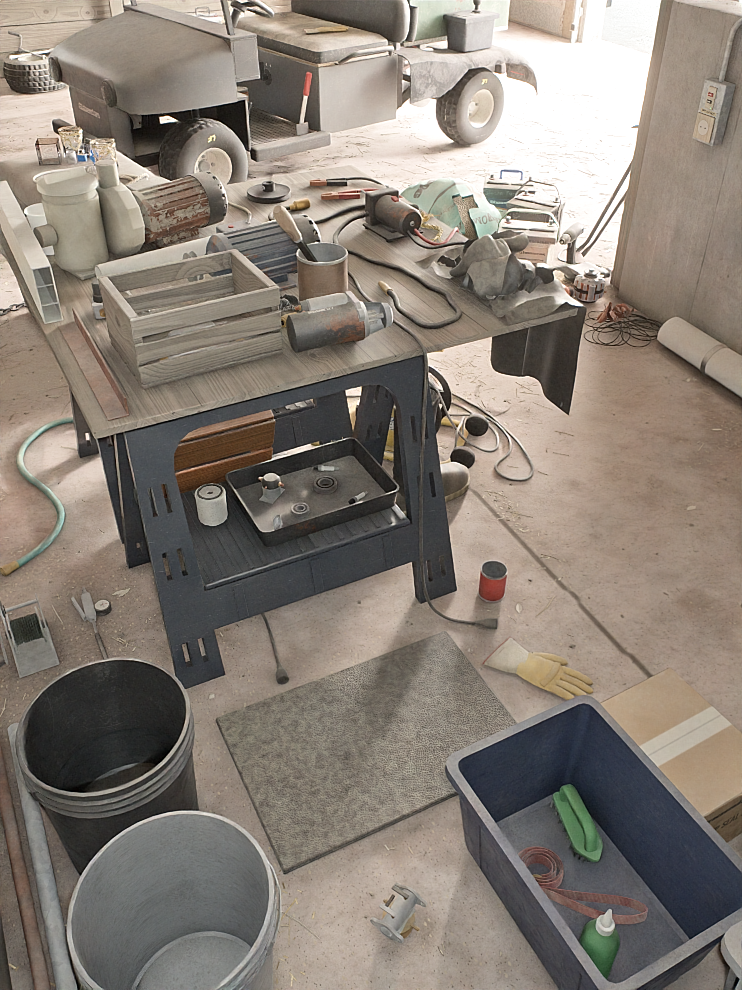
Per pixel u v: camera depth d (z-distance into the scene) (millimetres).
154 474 1942
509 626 2305
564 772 1878
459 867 1779
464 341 1906
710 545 2564
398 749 1984
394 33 4859
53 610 2339
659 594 2403
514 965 1629
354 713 2062
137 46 4360
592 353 3466
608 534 2600
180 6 7152
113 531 2596
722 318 3349
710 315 3400
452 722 2044
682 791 1691
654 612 2348
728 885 1535
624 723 1817
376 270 2171
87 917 1391
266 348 1808
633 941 1660
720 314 3353
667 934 1671
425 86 5024
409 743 1997
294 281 2117
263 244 1995
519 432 3023
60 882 1748
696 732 1800
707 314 3413
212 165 4549
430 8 5075
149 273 1818
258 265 2000
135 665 1729
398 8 4797
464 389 3244
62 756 1755
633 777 1707
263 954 1324
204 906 1616
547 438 2995
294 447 2720
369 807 1869
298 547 2183
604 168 5258
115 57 4318
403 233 2285
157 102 4169
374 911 1707
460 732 2022
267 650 2233
